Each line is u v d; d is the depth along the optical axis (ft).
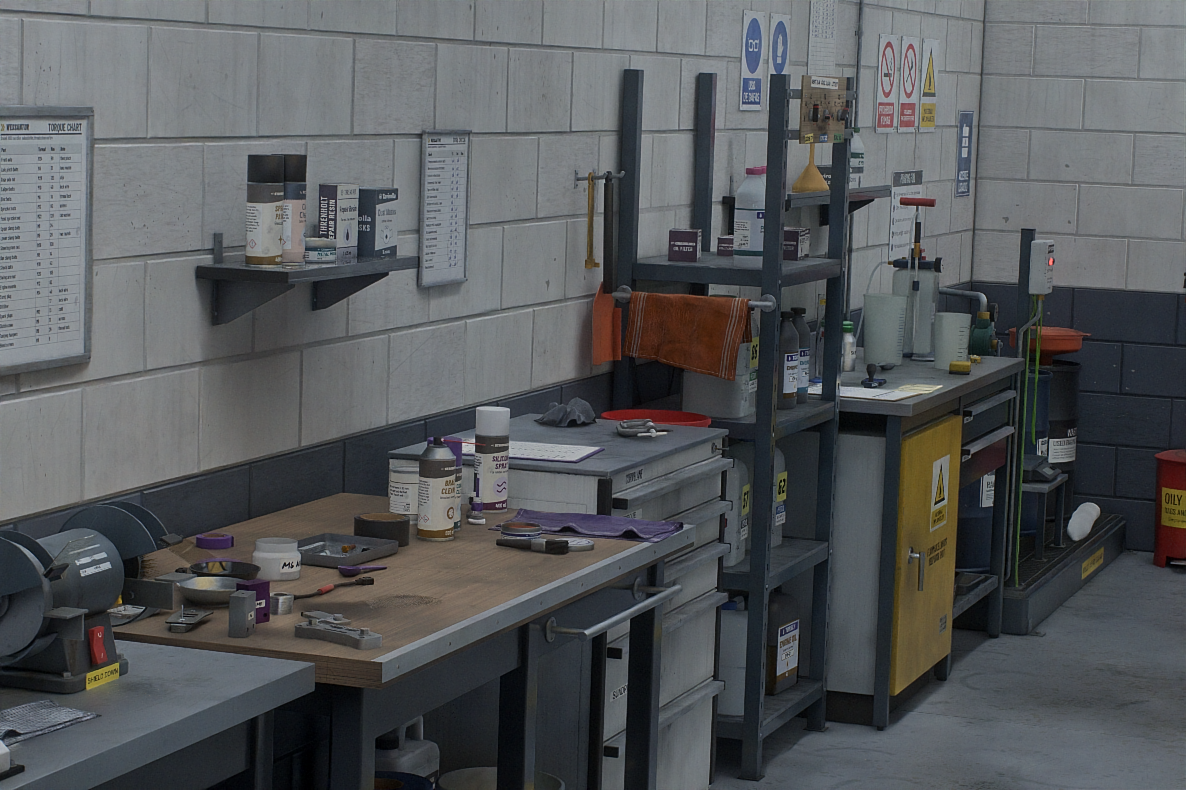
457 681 14.138
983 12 34.717
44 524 14.652
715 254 24.010
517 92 20.414
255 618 13.366
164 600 12.443
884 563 24.353
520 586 14.822
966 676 26.934
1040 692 26.330
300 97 17.098
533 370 21.130
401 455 18.157
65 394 14.756
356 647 13.067
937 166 33.002
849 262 29.393
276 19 16.719
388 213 17.338
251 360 16.739
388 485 18.758
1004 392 28.227
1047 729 24.805
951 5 33.071
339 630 13.232
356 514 17.042
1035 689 26.455
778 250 22.110
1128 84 34.217
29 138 14.184
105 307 15.076
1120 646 28.670
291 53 16.940
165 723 11.466
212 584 14.210
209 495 16.358
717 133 24.981
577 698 17.885
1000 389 28.098
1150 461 34.575
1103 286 34.567
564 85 21.300
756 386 22.962
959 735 24.455
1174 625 29.917
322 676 12.915
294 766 17.712
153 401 15.651
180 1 15.608
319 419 17.677
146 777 11.684
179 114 15.692
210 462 16.343
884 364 26.891
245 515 16.812
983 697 26.025
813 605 24.330
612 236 22.041
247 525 16.493
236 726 12.429
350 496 17.755
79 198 14.684
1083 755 23.874
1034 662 27.711
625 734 18.332
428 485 16.125
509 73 20.245
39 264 14.361
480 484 17.266
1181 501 33.312
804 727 24.554
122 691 12.023
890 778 22.843
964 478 26.815
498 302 20.363
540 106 20.862
